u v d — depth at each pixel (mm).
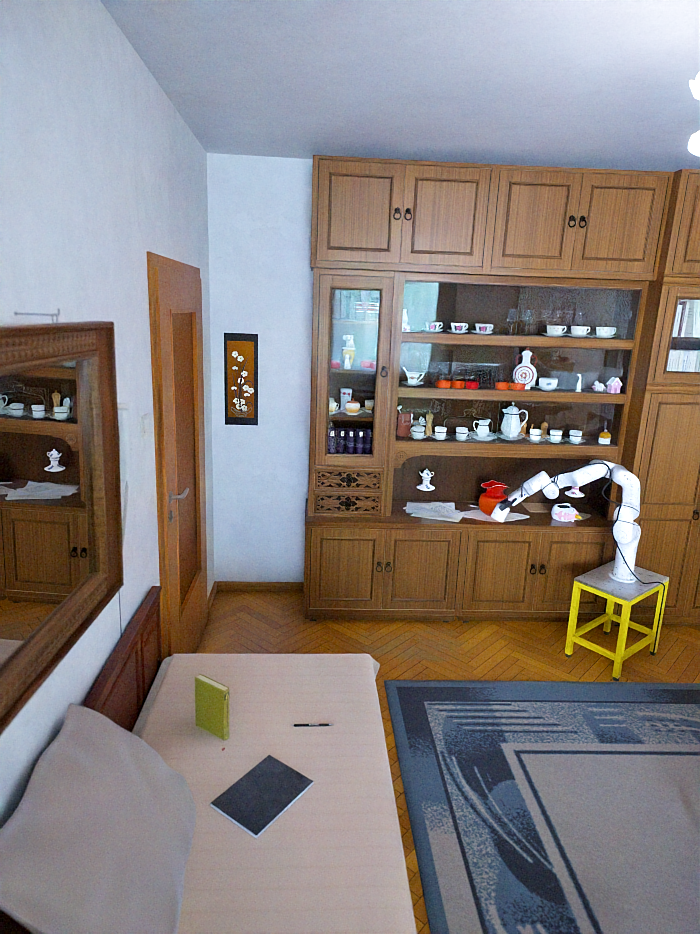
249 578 4017
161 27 1878
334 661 2341
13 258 1253
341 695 2140
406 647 3422
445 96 2358
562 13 1696
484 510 3653
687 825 2313
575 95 2308
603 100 2353
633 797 2429
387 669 3207
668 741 2756
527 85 2221
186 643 2999
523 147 3034
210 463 3737
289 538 3965
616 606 3693
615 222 3228
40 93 1368
